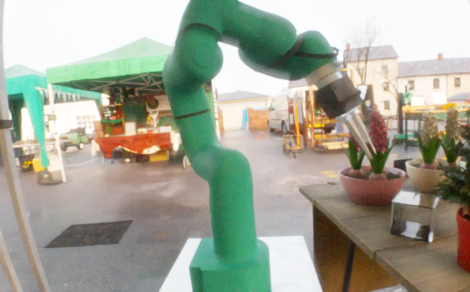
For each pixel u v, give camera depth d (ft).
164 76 1.507
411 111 14.918
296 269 1.621
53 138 20.708
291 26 1.390
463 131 1.074
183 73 1.231
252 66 1.597
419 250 1.358
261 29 1.325
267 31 1.339
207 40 1.206
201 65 1.191
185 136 1.652
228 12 1.230
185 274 1.665
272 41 1.378
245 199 1.360
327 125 28.276
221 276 1.322
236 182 1.318
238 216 1.349
